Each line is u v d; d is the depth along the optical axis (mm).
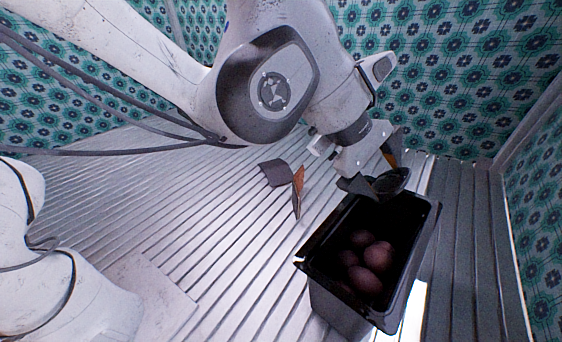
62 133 1181
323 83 235
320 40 214
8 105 1022
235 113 186
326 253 480
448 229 660
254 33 190
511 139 790
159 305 512
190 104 271
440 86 846
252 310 515
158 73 248
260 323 483
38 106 1088
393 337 456
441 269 565
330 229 450
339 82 236
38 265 303
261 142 210
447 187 807
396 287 358
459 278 546
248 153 1058
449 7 733
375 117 1038
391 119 1003
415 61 847
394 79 915
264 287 544
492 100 791
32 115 1082
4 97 1008
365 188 344
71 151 185
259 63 175
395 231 568
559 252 469
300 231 673
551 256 484
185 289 549
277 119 195
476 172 869
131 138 1237
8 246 273
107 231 710
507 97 768
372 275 461
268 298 523
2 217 279
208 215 743
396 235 572
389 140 333
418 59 839
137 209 783
